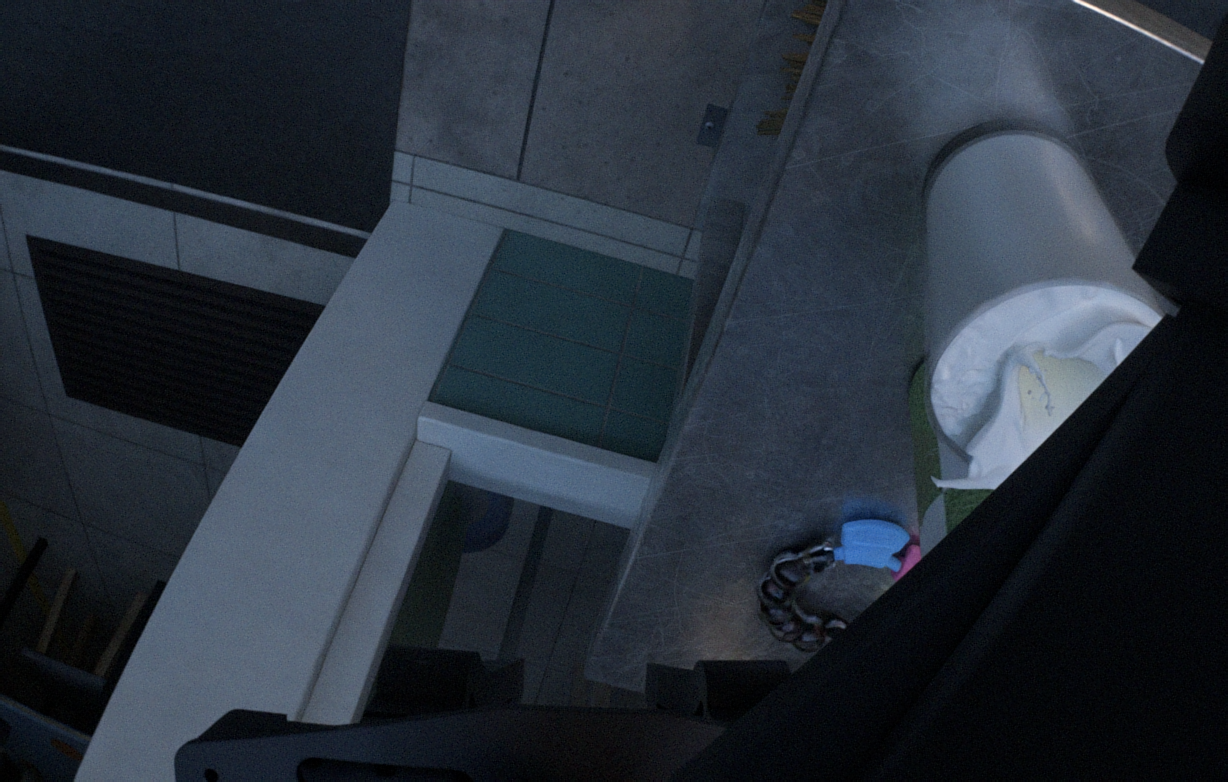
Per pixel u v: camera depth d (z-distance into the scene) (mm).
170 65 1243
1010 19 320
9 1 1179
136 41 1220
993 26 323
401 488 1034
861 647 51
